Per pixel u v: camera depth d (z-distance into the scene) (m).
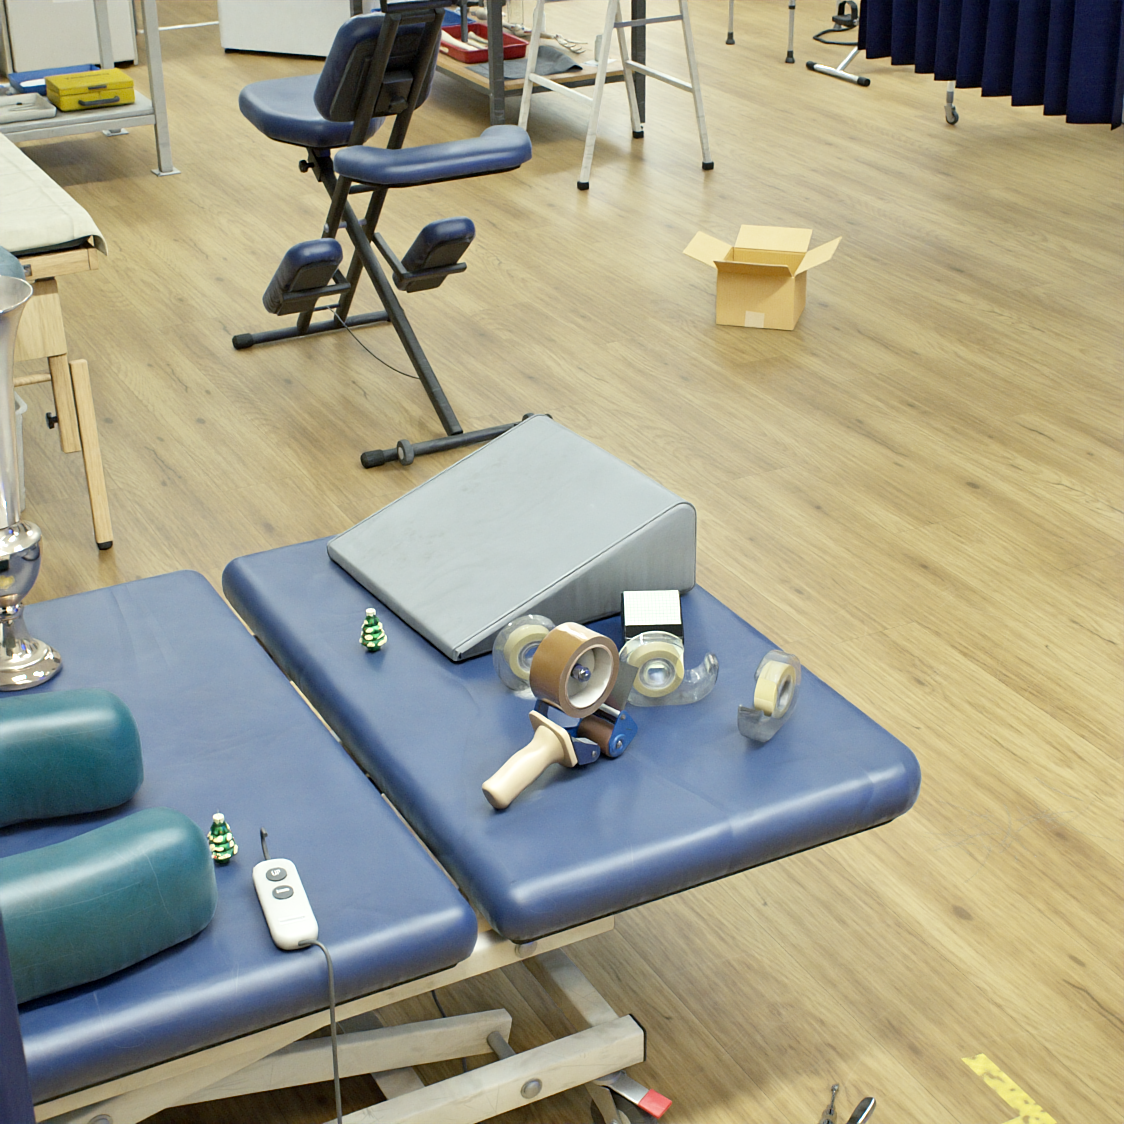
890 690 3.572
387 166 4.169
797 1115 2.601
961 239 5.920
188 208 6.319
